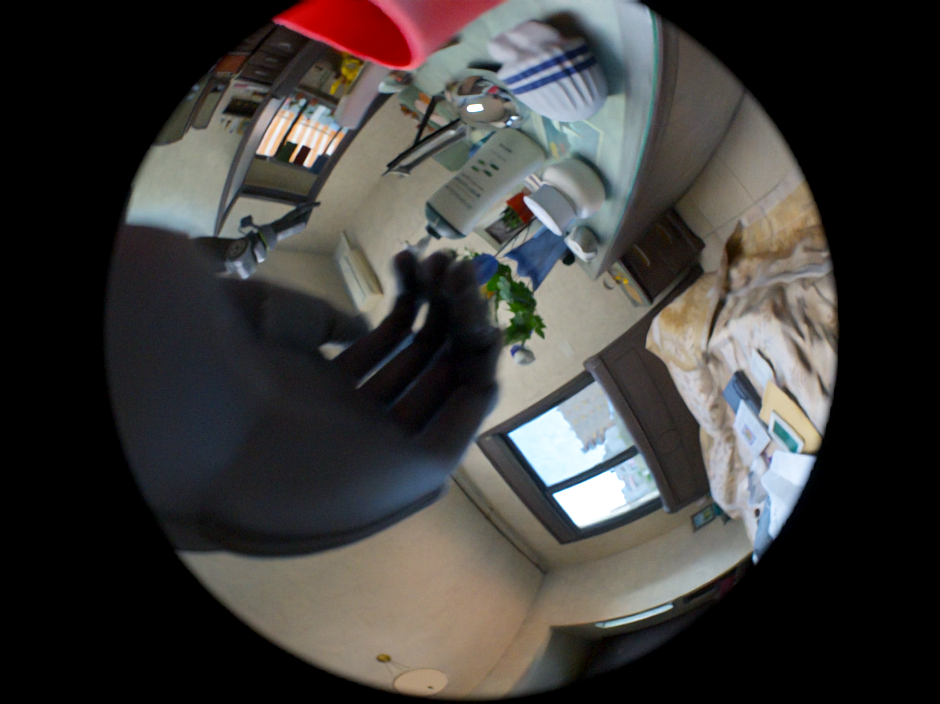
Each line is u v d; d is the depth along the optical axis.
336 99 1.858
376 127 1.616
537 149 0.246
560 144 0.204
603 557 1.313
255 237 0.284
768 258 0.207
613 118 0.094
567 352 1.524
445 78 0.199
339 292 2.587
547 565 1.639
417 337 0.093
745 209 0.267
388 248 2.257
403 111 1.551
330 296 2.425
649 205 0.274
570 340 1.515
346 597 0.540
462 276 0.062
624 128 0.095
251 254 0.287
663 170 0.152
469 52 0.105
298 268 2.223
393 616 0.569
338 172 1.843
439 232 0.335
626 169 0.143
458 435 0.053
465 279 0.062
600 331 1.409
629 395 1.195
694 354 0.577
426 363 0.085
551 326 1.572
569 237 0.409
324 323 0.061
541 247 1.550
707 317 0.490
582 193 0.193
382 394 0.070
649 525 1.118
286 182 2.640
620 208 0.220
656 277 0.898
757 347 0.233
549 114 0.089
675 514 0.986
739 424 0.356
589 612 0.614
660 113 0.055
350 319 0.084
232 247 0.249
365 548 0.987
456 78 0.131
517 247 1.634
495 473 1.878
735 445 0.433
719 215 0.456
